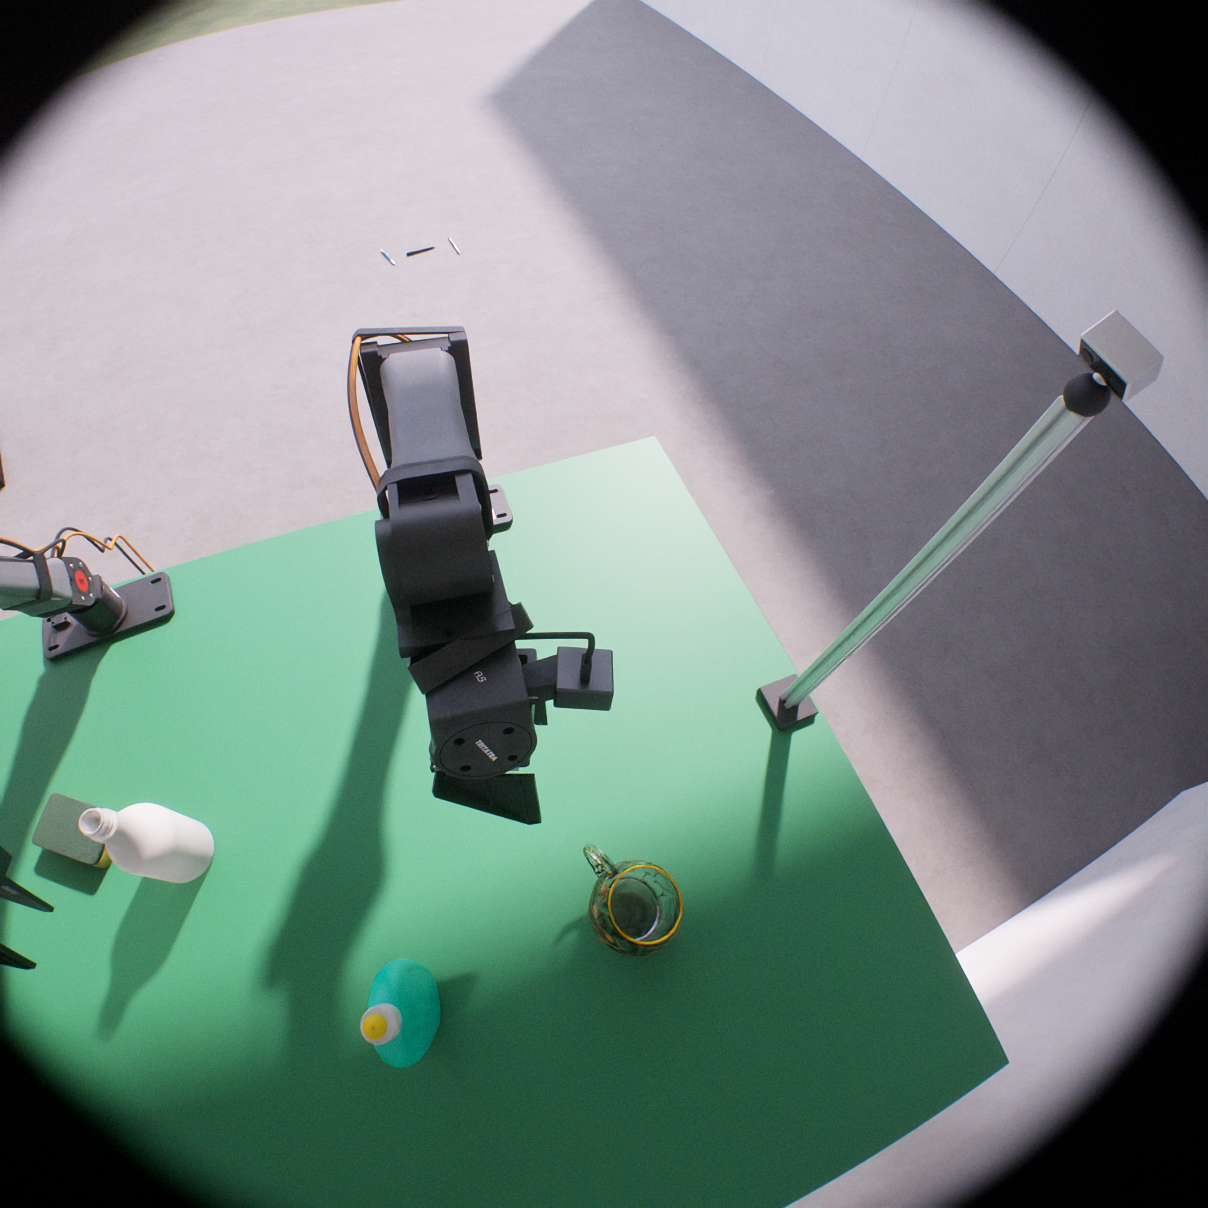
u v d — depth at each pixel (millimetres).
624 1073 614
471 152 3204
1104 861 1513
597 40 4252
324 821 721
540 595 889
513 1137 578
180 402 2188
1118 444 2433
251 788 732
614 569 918
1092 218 2404
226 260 2626
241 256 2644
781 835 747
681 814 753
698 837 740
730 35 4105
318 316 2455
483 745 358
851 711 1766
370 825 723
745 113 3718
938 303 2803
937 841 1596
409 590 346
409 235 2770
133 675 789
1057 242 2610
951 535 487
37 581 630
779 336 2568
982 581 2022
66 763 725
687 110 3667
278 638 830
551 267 2701
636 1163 572
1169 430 2406
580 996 649
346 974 643
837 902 711
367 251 2693
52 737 739
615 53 4123
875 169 3442
